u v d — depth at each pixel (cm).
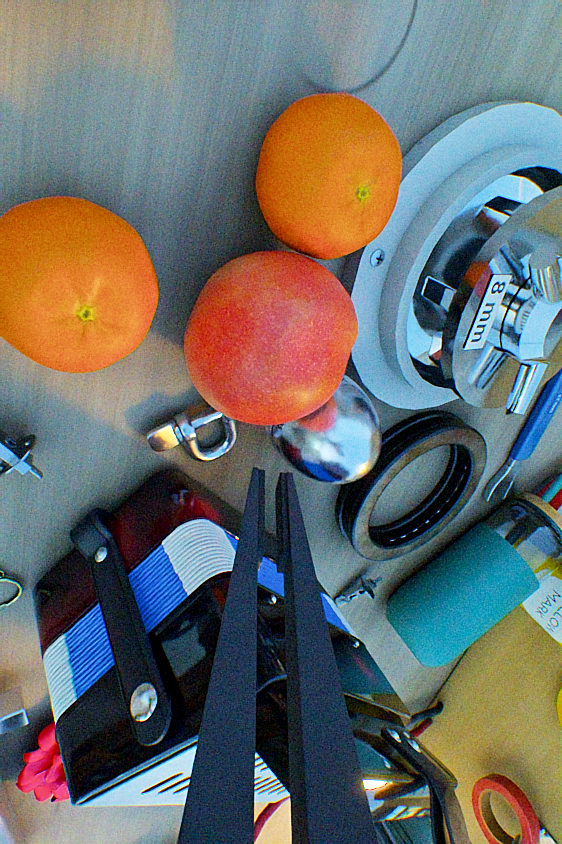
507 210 26.9
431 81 25.5
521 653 69.6
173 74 20.2
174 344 26.5
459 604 48.8
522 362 28.9
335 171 20.1
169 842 61.7
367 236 22.4
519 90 28.3
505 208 27.1
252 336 20.6
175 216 23.1
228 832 8.0
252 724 9.4
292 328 20.6
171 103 20.7
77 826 48.8
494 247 25.2
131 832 55.1
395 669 67.1
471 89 26.8
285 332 20.5
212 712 9.5
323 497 39.6
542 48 27.6
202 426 28.7
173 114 20.9
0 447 23.3
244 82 21.5
